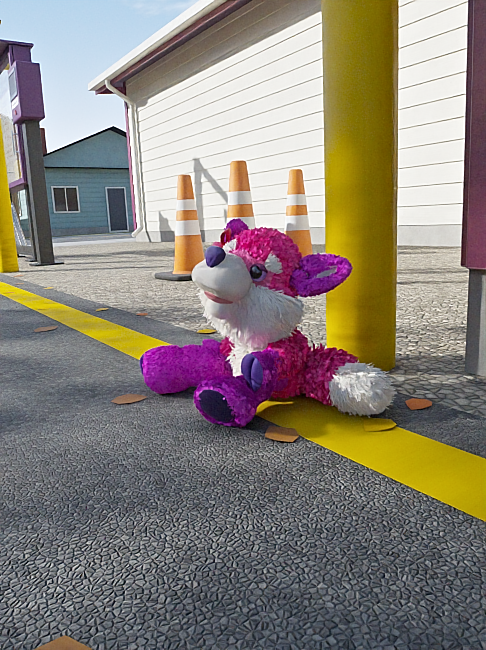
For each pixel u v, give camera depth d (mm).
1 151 3037
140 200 7944
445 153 3691
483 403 654
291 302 640
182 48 6382
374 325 781
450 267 2302
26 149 3510
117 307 1575
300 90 4804
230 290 613
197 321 1292
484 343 753
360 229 753
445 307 1332
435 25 3593
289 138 5035
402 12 3794
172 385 727
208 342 803
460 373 780
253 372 608
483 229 712
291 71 4868
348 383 619
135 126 7734
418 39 3716
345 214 759
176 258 2314
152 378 721
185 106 6535
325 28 736
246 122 5554
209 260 614
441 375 775
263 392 616
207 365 734
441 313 1255
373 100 716
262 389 610
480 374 766
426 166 3841
